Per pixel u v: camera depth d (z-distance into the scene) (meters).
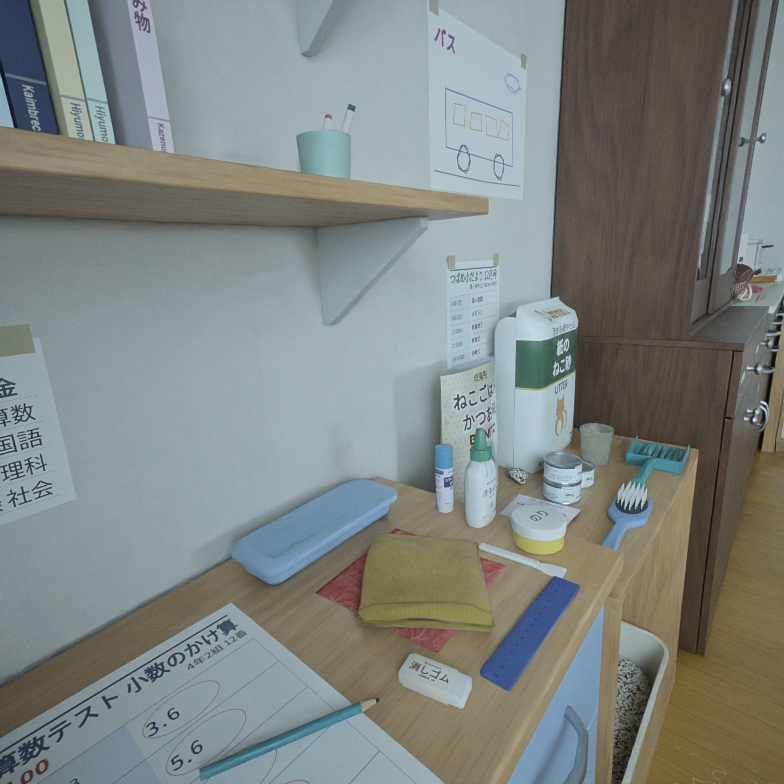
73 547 0.466
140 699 0.404
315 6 0.564
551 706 0.471
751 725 1.143
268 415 0.621
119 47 0.307
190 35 0.492
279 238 0.601
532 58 1.043
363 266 0.605
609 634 0.656
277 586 0.534
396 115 0.738
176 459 0.533
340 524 0.591
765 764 1.061
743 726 1.141
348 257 0.617
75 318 0.443
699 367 1.105
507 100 0.982
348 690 0.402
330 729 0.369
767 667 1.292
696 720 1.156
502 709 0.380
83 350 0.451
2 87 0.249
